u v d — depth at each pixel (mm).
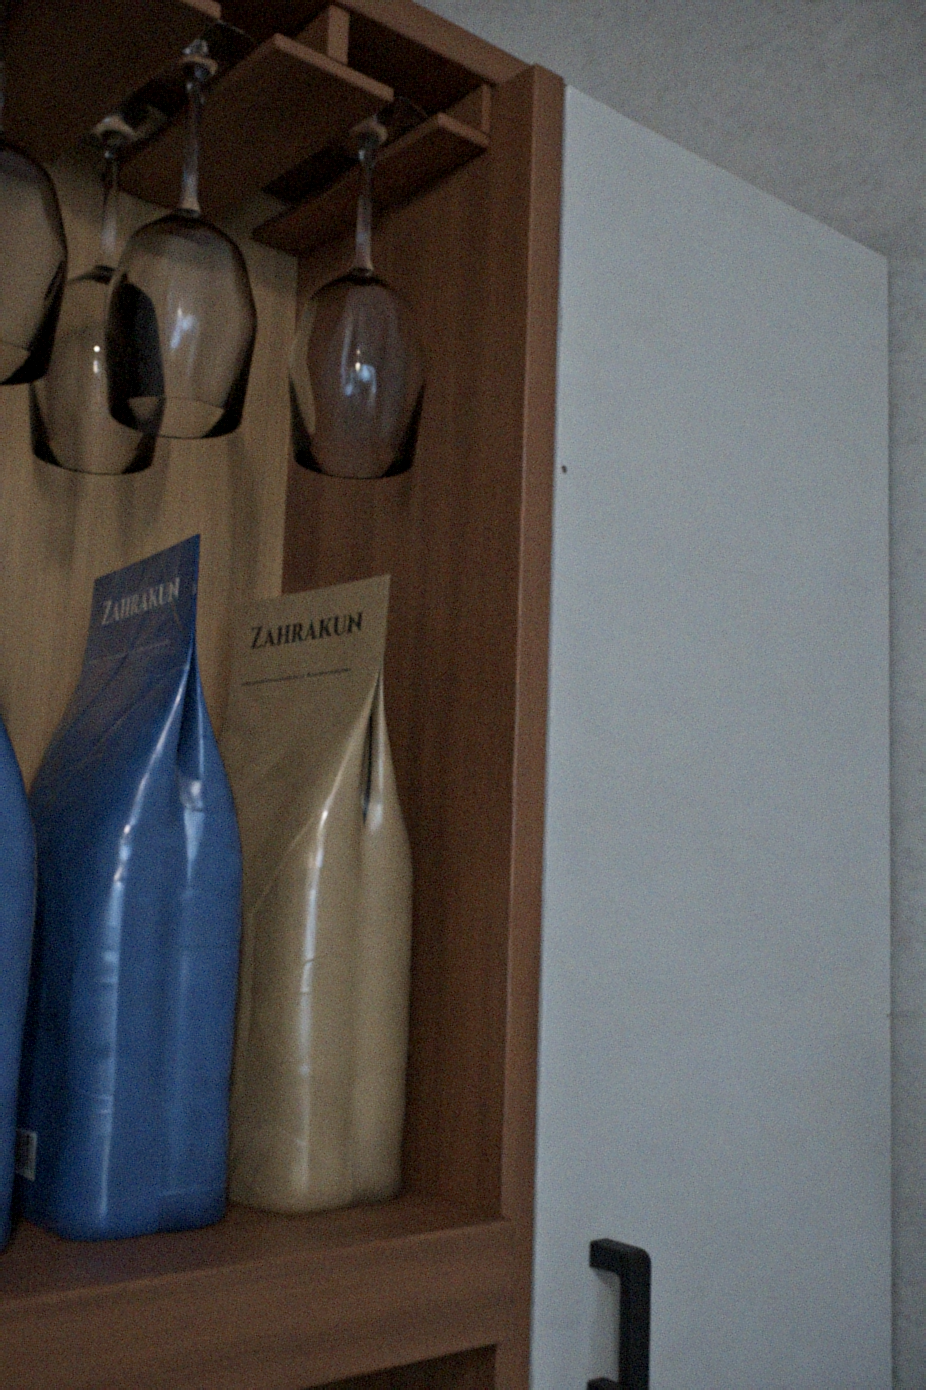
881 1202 874
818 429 892
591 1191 716
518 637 713
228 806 649
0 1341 506
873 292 944
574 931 722
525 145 750
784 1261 810
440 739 751
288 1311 584
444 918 733
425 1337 628
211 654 853
